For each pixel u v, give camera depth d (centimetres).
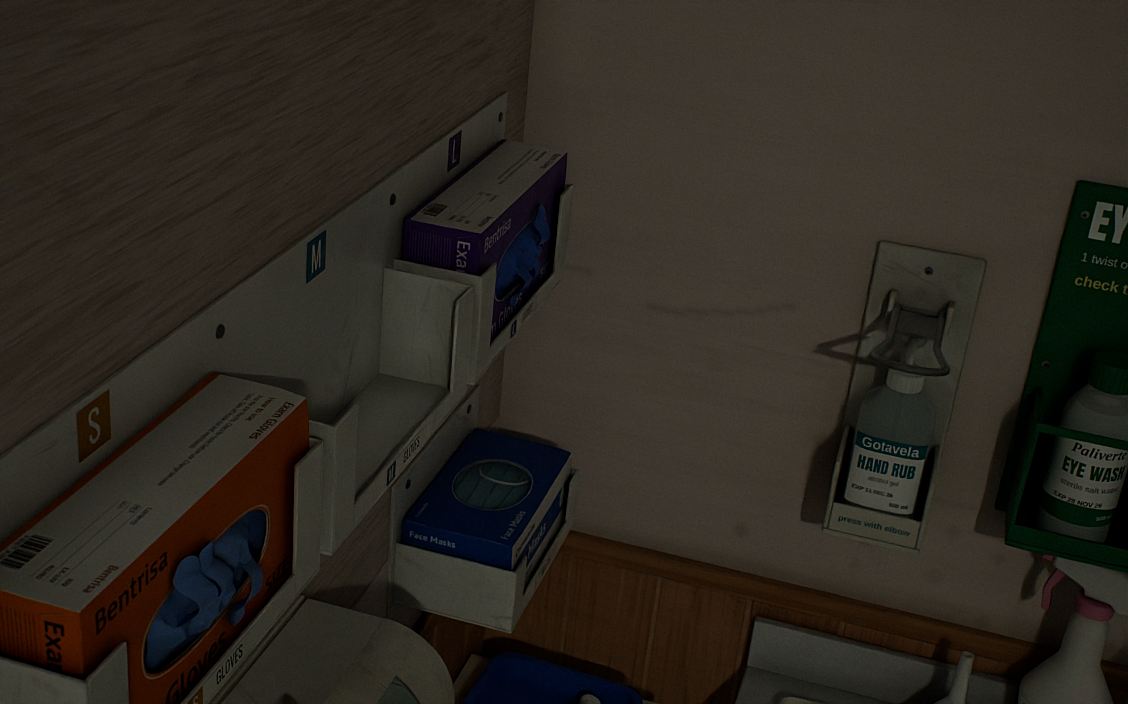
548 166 130.7
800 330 145.5
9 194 67.4
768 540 155.8
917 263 138.4
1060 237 134.5
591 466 158.6
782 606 157.1
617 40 139.6
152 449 80.5
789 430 150.1
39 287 71.2
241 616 83.7
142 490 76.7
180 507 75.6
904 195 137.3
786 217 141.4
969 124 133.0
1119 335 135.6
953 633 152.2
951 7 129.6
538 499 137.1
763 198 141.4
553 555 143.3
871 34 132.5
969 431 144.4
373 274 113.1
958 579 151.0
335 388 110.3
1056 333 137.3
